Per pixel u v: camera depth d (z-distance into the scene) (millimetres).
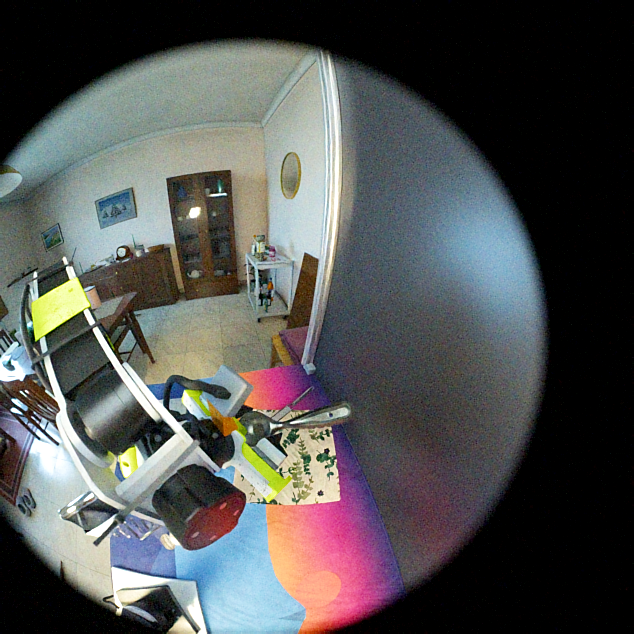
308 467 371
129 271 2282
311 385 574
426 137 66
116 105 517
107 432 86
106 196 1787
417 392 210
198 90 678
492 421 74
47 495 544
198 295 2857
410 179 133
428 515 120
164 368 1695
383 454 277
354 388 392
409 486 188
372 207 231
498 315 75
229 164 1940
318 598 106
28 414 700
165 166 1778
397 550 140
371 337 321
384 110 86
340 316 423
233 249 2454
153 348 1943
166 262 2420
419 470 177
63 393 90
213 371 1654
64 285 146
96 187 1642
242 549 226
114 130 933
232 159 1892
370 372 332
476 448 87
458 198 80
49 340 108
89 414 83
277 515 287
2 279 1140
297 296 1782
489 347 90
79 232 1990
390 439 264
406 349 233
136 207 2071
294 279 1993
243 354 1817
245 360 1750
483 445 78
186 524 67
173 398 553
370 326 320
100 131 815
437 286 158
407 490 189
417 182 125
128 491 76
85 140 824
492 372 85
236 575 174
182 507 74
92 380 123
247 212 2471
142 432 107
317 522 261
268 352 1825
